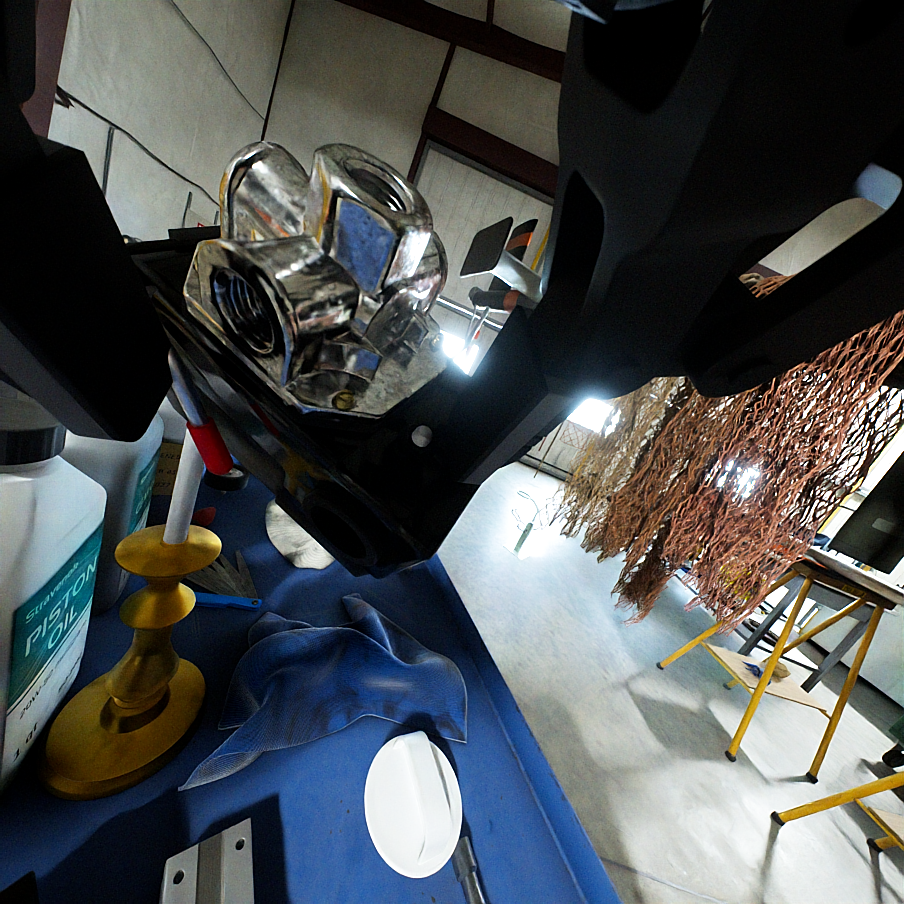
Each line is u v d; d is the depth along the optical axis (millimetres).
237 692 248
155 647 206
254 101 5553
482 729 328
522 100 5647
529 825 269
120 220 4388
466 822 254
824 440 1169
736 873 1095
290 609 366
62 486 163
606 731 1418
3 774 173
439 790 216
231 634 314
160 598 195
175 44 4206
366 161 58
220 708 257
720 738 1668
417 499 72
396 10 5299
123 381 51
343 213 52
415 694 315
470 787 277
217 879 169
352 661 298
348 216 52
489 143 5639
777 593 5471
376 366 69
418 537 68
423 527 70
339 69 5679
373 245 55
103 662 254
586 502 1481
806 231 5899
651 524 1200
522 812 275
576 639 1952
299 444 67
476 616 1774
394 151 5927
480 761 299
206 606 330
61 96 3295
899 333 836
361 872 208
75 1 3297
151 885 174
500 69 5565
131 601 194
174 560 184
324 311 57
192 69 4497
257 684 236
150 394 58
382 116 5803
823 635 3526
